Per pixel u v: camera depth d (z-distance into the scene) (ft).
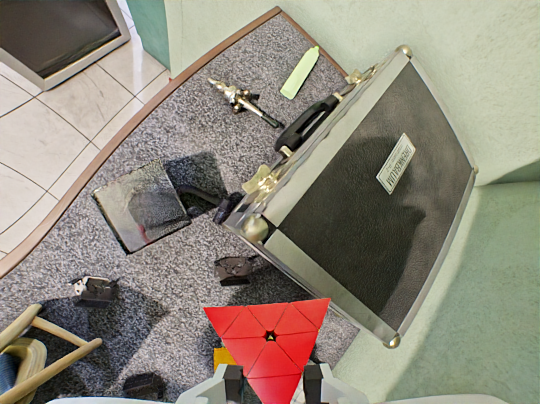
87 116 2.779
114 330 0.862
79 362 0.800
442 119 0.996
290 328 0.460
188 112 0.980
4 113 2.427
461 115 1.072
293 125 1.074
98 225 0.844
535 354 0.714
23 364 0.621
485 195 1.266
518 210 1.041
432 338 1.009
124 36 2.775
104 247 0.855
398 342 0.871
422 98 0.931
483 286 0.967
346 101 0.891
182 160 0.979
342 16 1.025
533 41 0.722
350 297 0.764
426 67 0.991
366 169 0.784
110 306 0.859
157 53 2.916
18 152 2.471
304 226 0.692
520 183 1.117
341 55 1.259
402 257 0.869
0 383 0.584
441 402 0.221
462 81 0.928
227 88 0.966
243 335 0.444
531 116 0.868
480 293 0.958
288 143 0.929
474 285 1.008
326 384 0.320
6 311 0.715
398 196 0.851
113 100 2.916
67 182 2.711
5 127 2.428
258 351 0.410
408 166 0.876
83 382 0.806
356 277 0.776
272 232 0.654
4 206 2.432
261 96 1.112
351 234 0.762
